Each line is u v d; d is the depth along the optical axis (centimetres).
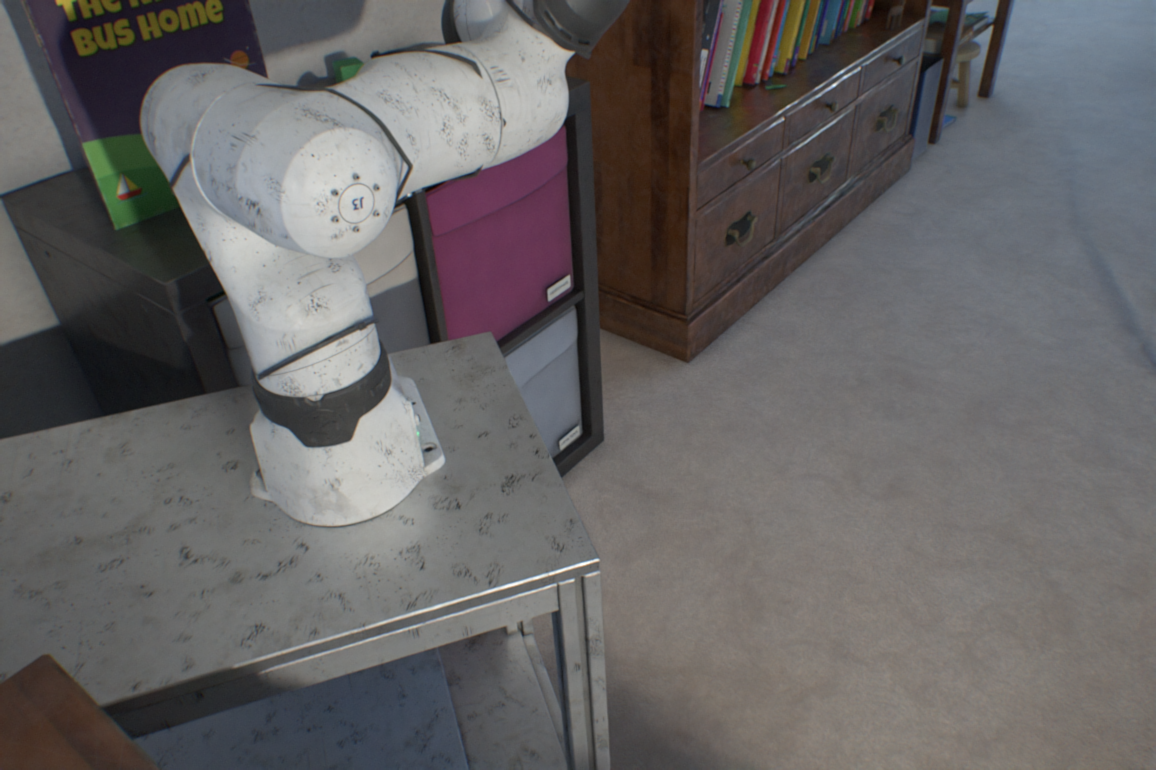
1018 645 149.4
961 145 305.9
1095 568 161.4
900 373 208.4
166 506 88.3
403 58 75.4
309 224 62.4
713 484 182.3
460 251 141.0
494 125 78.8
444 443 93.9
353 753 112.0
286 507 86.3
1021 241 253.4
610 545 170.6
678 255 202.4
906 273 242.9
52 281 126.3
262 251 74.6
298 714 116.6
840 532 170.6
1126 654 147.3
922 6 261.4
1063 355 211.1
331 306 74.7
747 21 208.2
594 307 173.1
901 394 202.4
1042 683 143.8
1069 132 309.9
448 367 104.5
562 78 84.4
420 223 130.2
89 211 117.6
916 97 282.7
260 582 80.1
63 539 85.5
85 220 115.6
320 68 155.5
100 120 106.9
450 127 75.3
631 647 152.3
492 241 146.3
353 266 77.9
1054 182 281.0
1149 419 192.1
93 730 53.8
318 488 83.5
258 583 80.0
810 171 236.5
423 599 77.7
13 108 121.3
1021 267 242.6
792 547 168.2
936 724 138.9
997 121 320.4
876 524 171.8
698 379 210.1
